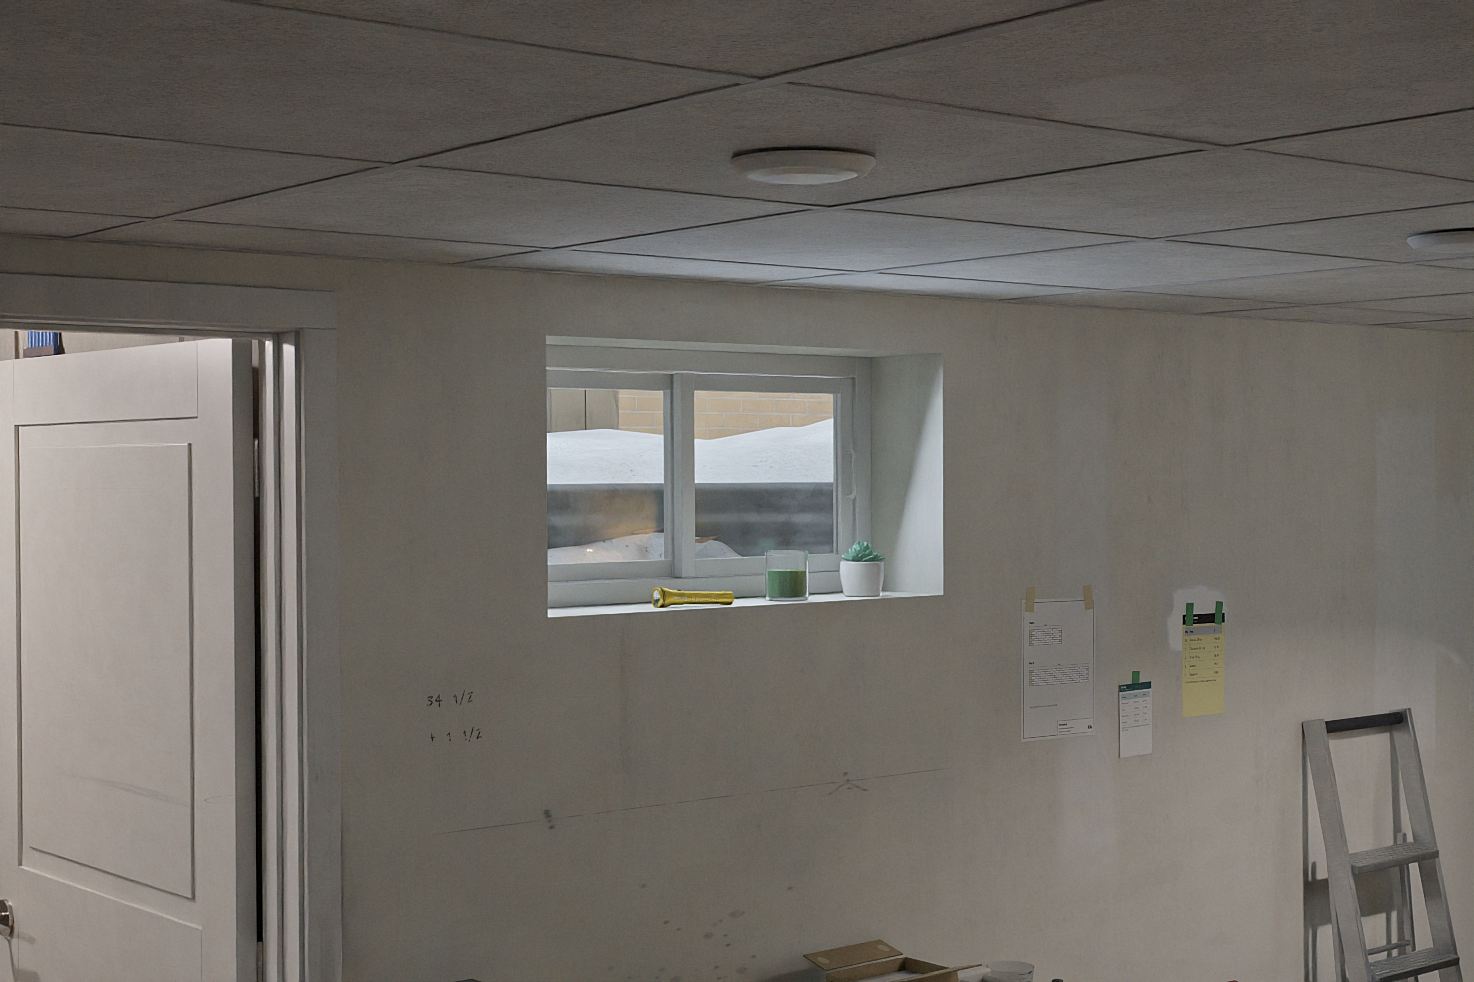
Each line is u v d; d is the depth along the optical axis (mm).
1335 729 4732
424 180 2364
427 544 3304
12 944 3898
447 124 1983
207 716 3305
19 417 3845
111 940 3578
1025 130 2036
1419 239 2940
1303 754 4723
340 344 3206
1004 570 4117
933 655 3998
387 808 3263
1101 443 4292
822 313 3816
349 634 3219
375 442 3245
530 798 3428
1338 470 4796
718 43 1612
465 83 1774
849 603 3863
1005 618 4120
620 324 3534
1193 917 4486
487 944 3379
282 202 2552
